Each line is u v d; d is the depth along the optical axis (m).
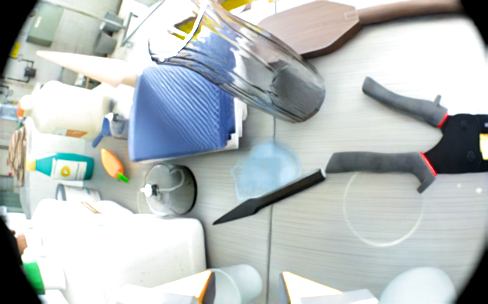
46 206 0.413
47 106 0.509
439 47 0.224
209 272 0.118
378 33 0.272
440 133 0.224
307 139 0.319
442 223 0.211
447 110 0.207
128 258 0.285
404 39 0.252
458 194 0.204
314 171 0.297
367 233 0.262
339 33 0.282
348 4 0.297
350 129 0.288
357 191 0.275
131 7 2.843
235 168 0.382
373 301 0.071
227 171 0.390
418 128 0.240
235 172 0.381
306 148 0.319
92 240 0.249
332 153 0.298
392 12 0.244
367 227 0.263
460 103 0.209
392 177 0.253
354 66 0.290
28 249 0.264
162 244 0.333
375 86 0.252
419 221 0.228
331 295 0.079
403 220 0.239
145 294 0.076
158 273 0.317
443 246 0.205
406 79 0.250
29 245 0.319
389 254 0.242
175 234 0.355
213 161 0.409
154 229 0.333
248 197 0.363
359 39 0.287
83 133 0.641
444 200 0.214
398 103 0.236
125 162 0.585
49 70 2.361
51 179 0.818
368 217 0.264
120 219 0.386
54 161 0.603
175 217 0.422
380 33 0.271
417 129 0.240
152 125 0.440
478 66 0.192
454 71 0.213
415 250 0.225
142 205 0.523
